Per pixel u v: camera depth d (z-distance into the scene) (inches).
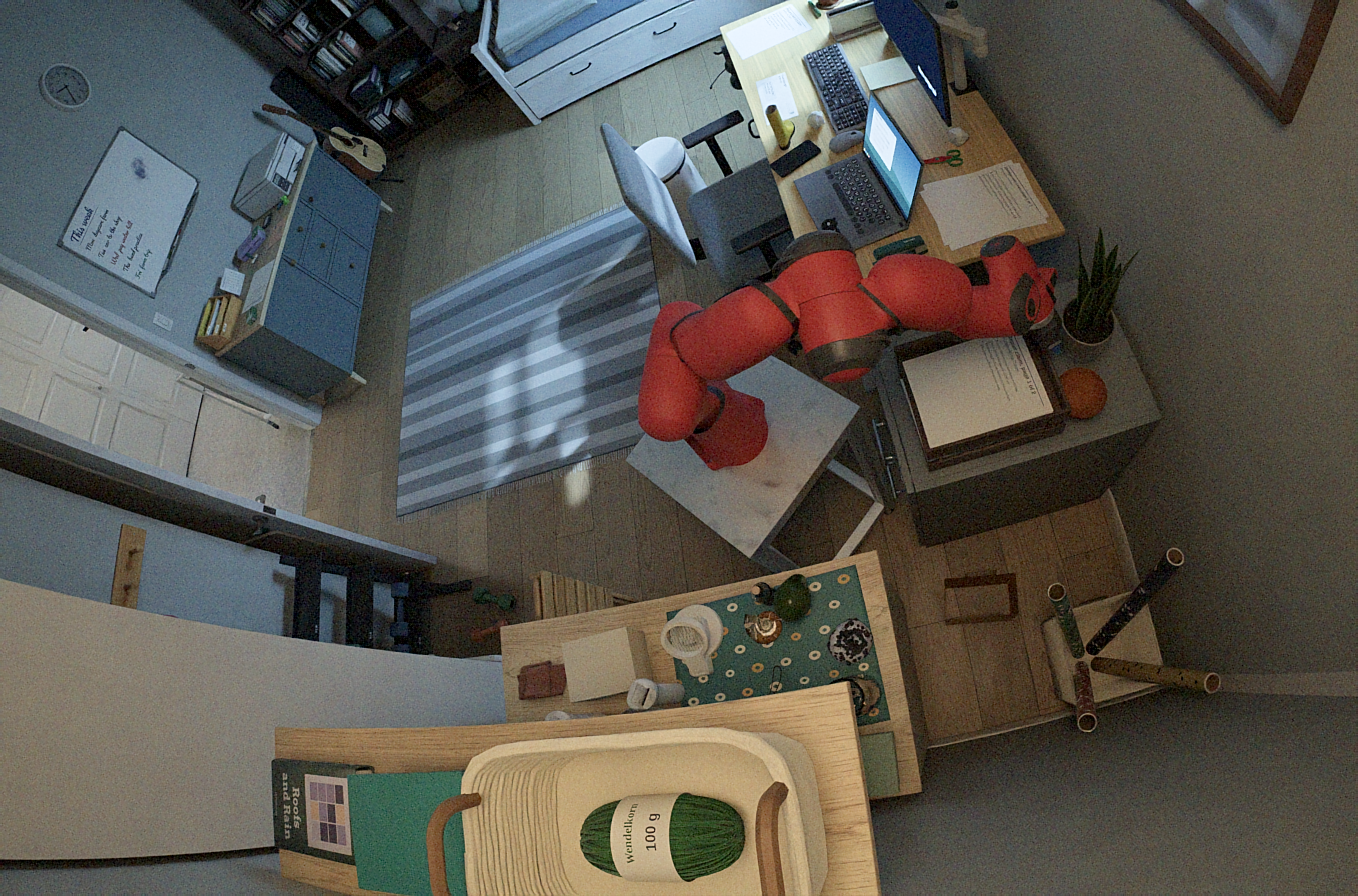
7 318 120.78
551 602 69.76
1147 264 40.71
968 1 55.10
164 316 106.64
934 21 44.65
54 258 84.55
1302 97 17.77
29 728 23.12
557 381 111.49
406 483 120.12
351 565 106.41
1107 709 54.27
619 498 98.13
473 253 136.39
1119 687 53.85
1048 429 47.28
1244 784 18.61
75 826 23.31
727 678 46.69
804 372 91.80
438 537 111.91
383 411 131.43
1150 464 50.88
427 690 54.08
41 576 51.42
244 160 133.52
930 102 63.75
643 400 41.40
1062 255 59.85
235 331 115.31
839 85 69.17
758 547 50.21
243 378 122.99
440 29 146.13
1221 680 40.56
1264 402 29.17
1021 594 68.76
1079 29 36.05
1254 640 34.37
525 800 21.96
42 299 83.12
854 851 18.63
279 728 32.40
